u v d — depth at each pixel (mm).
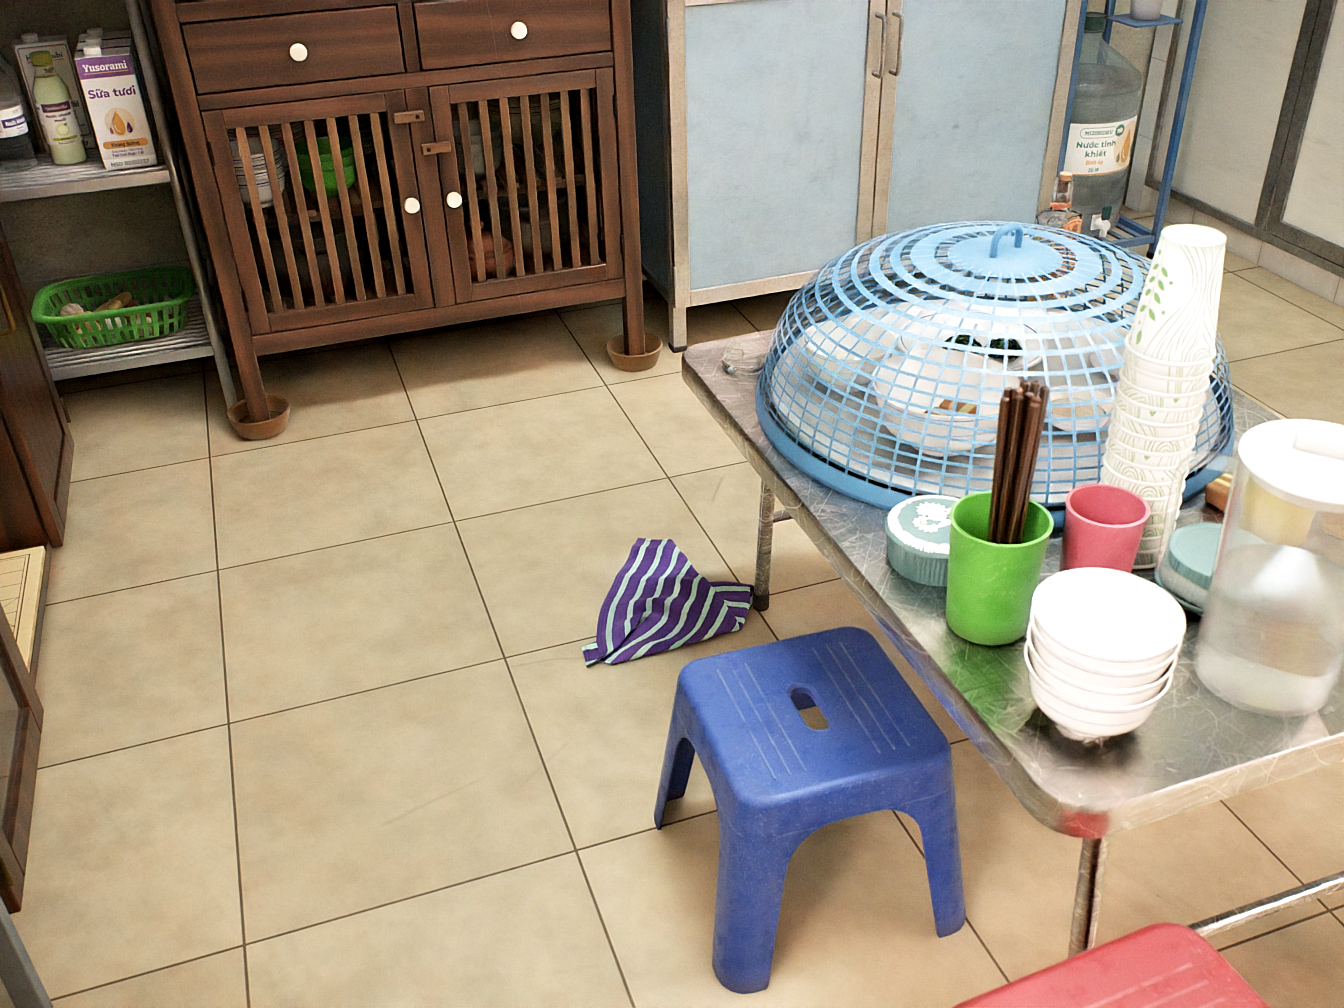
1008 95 2662
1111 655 953
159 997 1384
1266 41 2875
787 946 1421
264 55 2121
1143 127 3312
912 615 1184
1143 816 992
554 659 1860
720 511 2190
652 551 2081
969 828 1562
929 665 1131
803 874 1507
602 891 1493
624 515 2187
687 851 1542
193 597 2013
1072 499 1193
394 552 2107
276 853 1555
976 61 2595
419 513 2208
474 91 2272
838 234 2696
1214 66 3043
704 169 2513
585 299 2559
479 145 2366
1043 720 1058
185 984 1397
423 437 2440
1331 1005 1340
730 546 2098
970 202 2768
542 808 1608
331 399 2585
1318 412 2439
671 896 1484
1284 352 2663
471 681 1822
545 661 1856
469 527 2166
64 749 1722
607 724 1738
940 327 1324
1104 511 1211
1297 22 2781
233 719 1765
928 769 1309
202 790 1650
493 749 1702
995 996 951
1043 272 1383
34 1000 1331
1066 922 1439
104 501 2268
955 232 1502
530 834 1571
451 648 1887
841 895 1479
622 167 2437
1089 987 957
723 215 2580
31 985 1319
